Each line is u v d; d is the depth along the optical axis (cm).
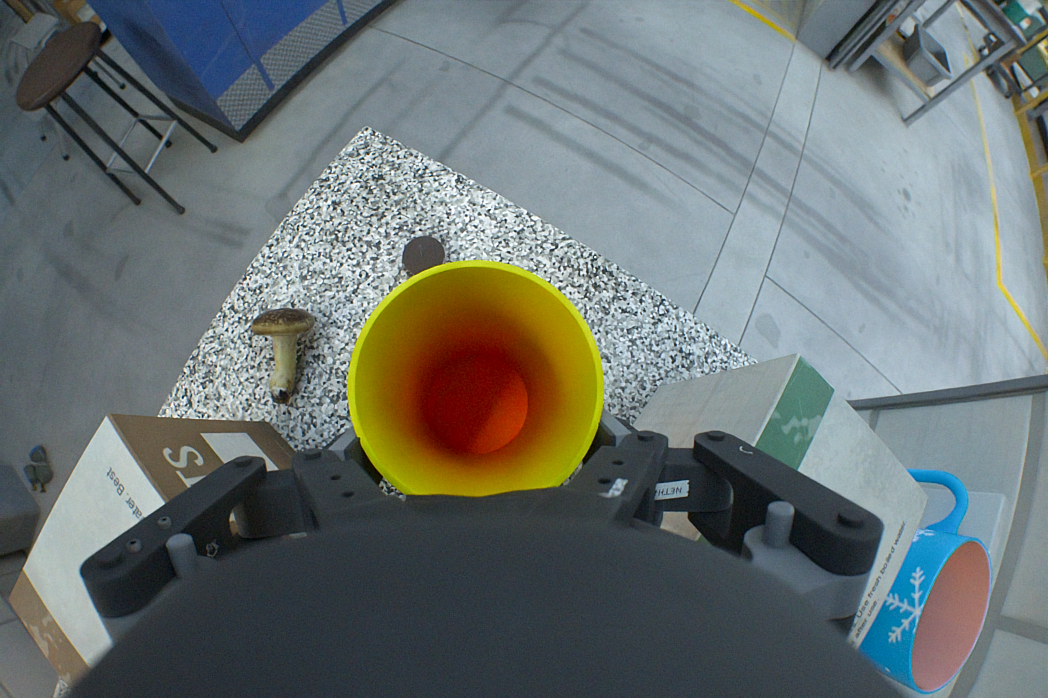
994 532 17.0
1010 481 18.4
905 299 137.1
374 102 129.6
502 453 21.7
